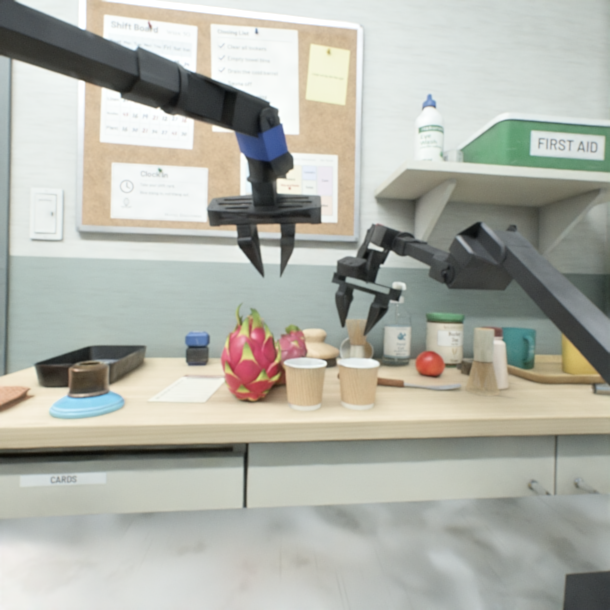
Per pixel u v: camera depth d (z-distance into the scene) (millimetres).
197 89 335
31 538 362
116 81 298
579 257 985
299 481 474
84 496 445
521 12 961
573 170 751
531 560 346
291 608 288
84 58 265
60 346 837
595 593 299
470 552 355
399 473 490
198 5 867
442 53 937
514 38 959
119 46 280
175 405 507
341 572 326
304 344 650
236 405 513
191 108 339
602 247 992
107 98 827
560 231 896
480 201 926
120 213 832
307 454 475
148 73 294
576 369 736
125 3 831
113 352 782
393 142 924
